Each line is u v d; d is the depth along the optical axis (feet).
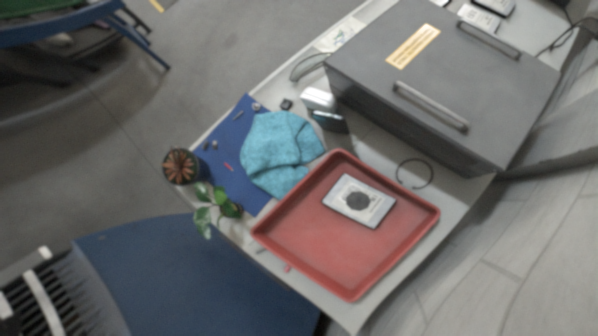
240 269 2.659
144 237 2.180
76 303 1.739
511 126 1.843
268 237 1.945
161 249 2.181
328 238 2.019
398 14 2.253
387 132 2.556
